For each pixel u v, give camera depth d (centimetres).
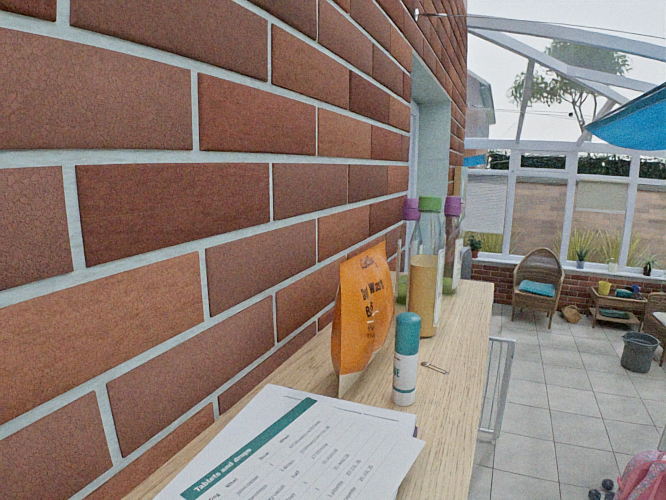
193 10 28.0
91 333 23.3
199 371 33.4
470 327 58.2
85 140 21.7
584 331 413.8
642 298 396.6
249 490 24.8
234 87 33.8
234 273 36.9
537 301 424.3
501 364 347.5
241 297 38.2
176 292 30.1
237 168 35.6
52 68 19.0
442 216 178.4
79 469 22.7
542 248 459.7
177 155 29.4
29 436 19.6
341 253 62.9
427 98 159.7
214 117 31.9
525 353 367.3
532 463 222.3
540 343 388.0
